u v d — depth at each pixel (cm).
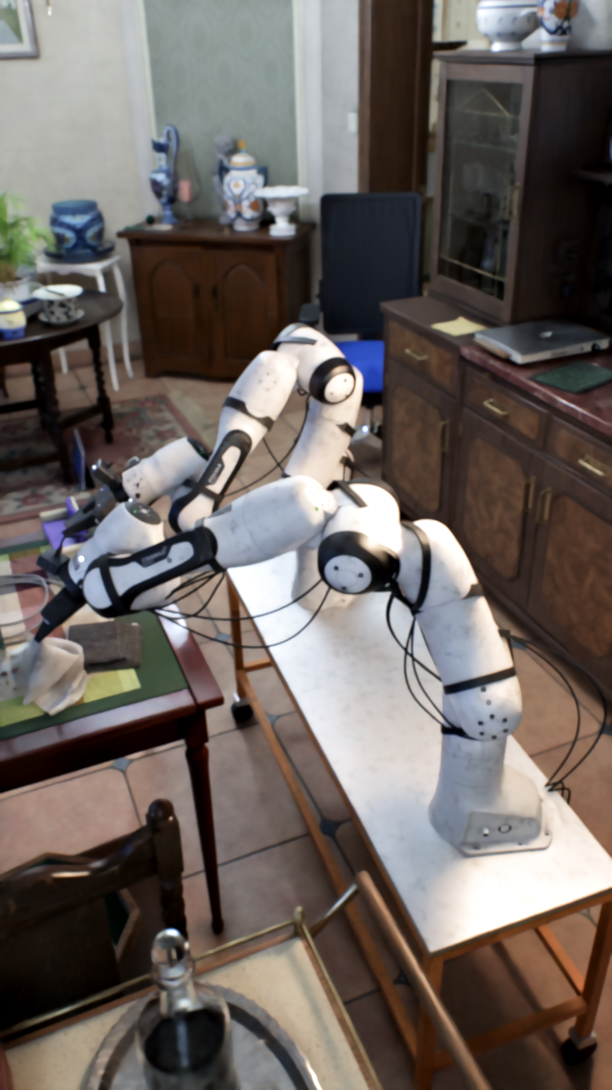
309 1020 110.2
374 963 172.3
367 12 391.1
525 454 265.1
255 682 278.8
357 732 179.7
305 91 456.8
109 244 489.2
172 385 515.4
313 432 194.4
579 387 246.8
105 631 176.8
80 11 460.7
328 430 192.5
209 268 476.5
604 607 244.6
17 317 351.6
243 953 118.6
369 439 412.5
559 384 249.3
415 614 133.1
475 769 146.6
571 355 271.3
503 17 272.3
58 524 212.0
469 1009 184.4
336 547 123.0
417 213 393.2
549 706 265.0
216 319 490.3
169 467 183.0
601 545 239.8
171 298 493.2
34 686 161.8
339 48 426.1
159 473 183.7
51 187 494.4
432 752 174.1
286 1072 104.7
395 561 124.9
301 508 127.2
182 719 166.9
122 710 160.4
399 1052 177.1
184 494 181.4
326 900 208.5
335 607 217.9
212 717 265.2
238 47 457.0
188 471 184.0
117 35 472.3
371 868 216.0
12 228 365.2
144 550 134.8
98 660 169.1
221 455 176.9
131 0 462.9
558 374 256.3
